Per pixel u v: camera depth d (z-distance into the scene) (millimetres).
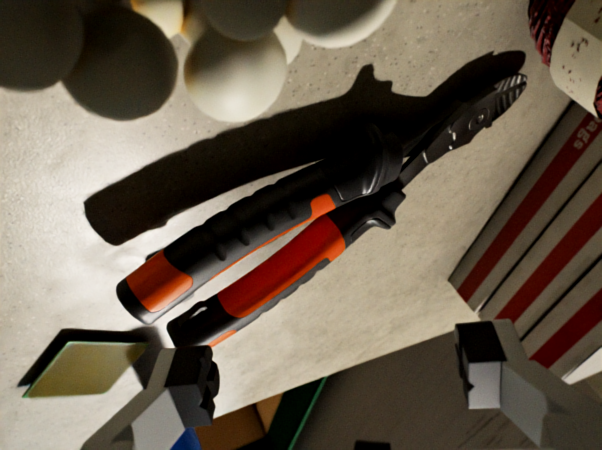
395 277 347
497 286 352
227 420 1194
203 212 219
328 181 209
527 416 140
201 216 220
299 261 239
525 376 135
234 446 1161
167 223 214
